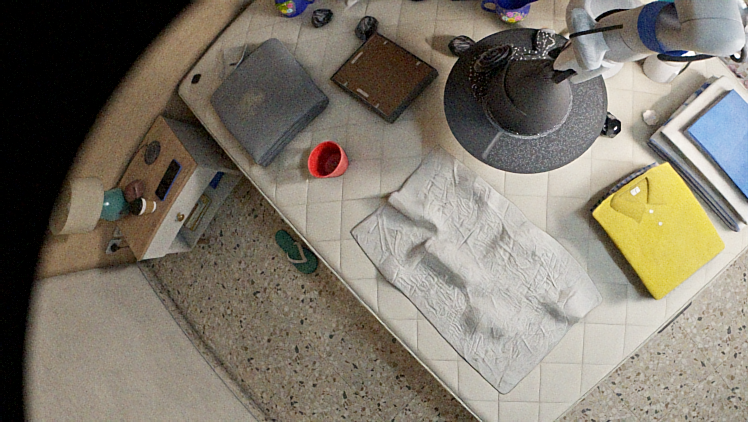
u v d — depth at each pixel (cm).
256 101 99.2
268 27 97.9
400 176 117.6
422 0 100.2
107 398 110.8
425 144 115.4
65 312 103.6
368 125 112.6
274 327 183.6
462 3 102.3
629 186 111.5
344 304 182.8
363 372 191.0
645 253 116.1
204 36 91.9
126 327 137.4
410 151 115.8
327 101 106.9
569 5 82.2
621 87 112.5
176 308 175.9
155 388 138.4
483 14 104.0
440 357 132.2
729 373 197.5
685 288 129.4
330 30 101.5
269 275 177.2
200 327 181.1
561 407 138.0
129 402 121.0
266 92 98.8
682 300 130.8
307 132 111.5
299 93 100.2
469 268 122.5
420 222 119.0
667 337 192.0
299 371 189.5
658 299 120.2
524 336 131.0
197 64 98.4
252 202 167.4
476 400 136.1
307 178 115.7
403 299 127.3
